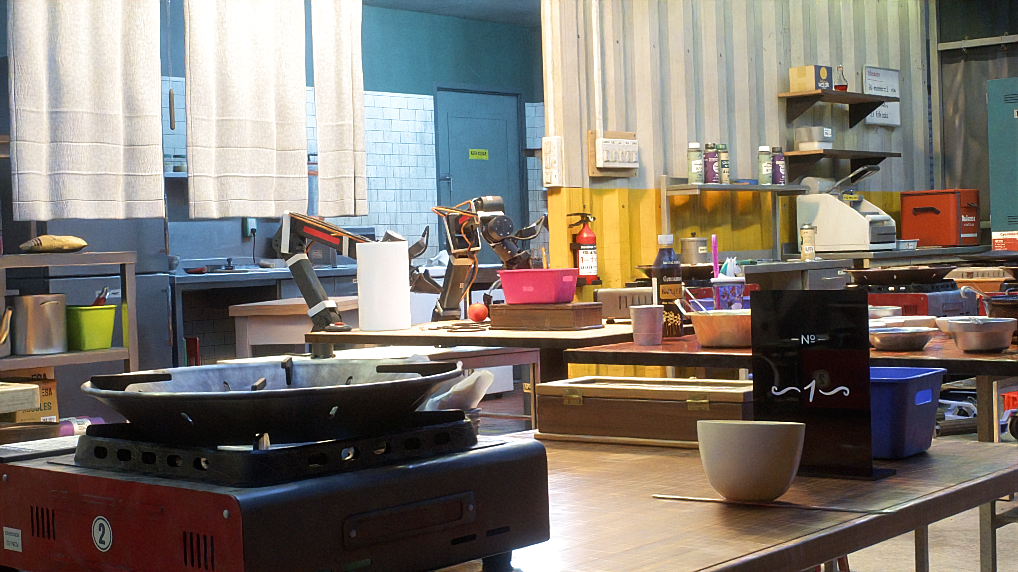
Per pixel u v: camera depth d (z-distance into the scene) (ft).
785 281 23.608
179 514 3.144
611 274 22.167
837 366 4.834
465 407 5.178
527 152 22.380
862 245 24.842
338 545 3.197
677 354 10.402
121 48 16.343
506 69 35.645
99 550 3.349
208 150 17.113
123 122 16.376
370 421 3.426
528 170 36.219
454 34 34.304
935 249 26.200
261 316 22.263
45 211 15.632
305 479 3.193
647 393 5.693
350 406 3.326
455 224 14.749
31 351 16.674
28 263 16.370
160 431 3.408
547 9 21.139
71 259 16.777
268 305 22.102
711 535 3.930
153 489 3.201
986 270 18.449
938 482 4.622
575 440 5.886
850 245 24.984
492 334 12.155
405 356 14.285
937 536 15.930
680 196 23.515
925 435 5.225
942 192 27.505
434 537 3.410
